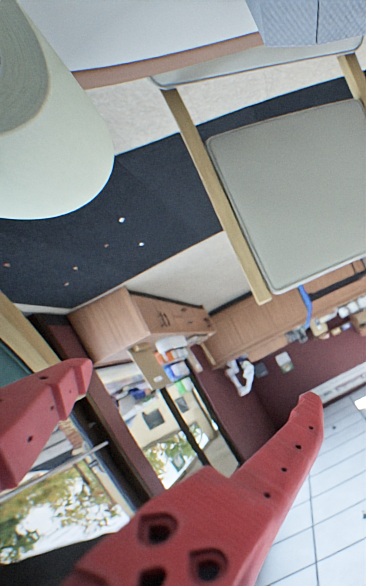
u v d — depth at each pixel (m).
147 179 1.242
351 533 2.797
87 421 1.916
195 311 3.677
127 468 2.020
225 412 4.653
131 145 1.041
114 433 2.033
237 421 4.992
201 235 2.112
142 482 2.068
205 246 2.359
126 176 1.161
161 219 1.612
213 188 0.533
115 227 1.440
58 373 0.074
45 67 0.122
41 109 0.121
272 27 0.168
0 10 0.120
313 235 0.605
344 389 7.694
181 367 3.272
